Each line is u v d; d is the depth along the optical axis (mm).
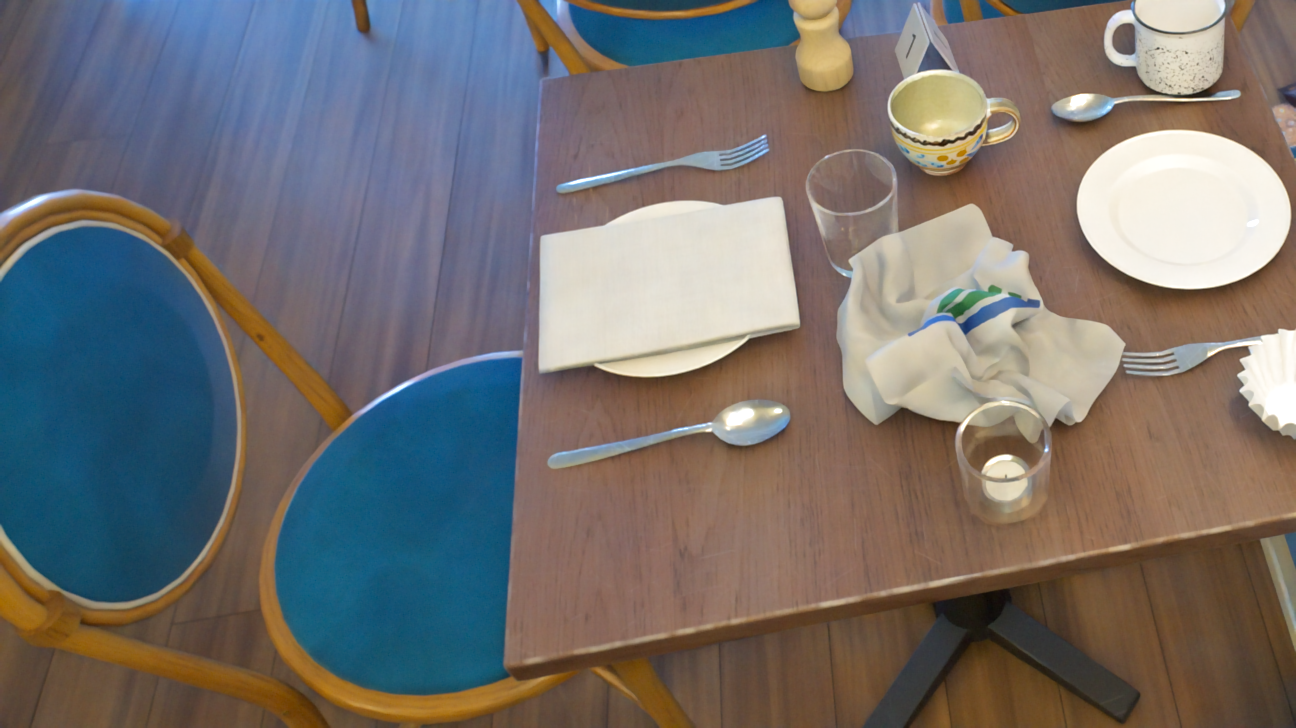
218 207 2182
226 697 1654
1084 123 1265
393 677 1187
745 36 1739
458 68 2401
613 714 1642
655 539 982
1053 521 992
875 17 2496
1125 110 1277
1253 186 1192
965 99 1226
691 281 1107
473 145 2276
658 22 1749
